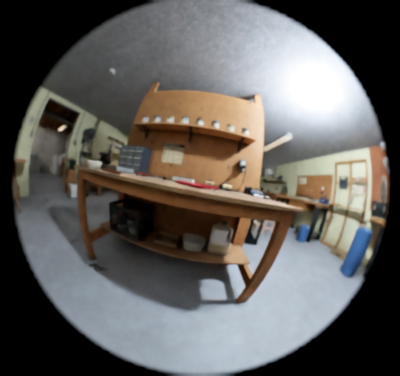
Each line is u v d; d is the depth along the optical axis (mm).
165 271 737
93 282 285
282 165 3534
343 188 876
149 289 492
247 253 1200
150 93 995
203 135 1009
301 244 1307
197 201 431
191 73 866
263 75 646
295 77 436
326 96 334
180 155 1021
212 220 1040
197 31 256
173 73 865
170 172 1031
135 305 309
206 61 655
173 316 318
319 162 1696
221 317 338
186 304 440
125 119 2138
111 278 424
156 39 301
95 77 495
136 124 882
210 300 497
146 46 364
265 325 190
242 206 428
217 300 498
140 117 1014
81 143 1506
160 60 620
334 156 1145
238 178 1018
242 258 748
